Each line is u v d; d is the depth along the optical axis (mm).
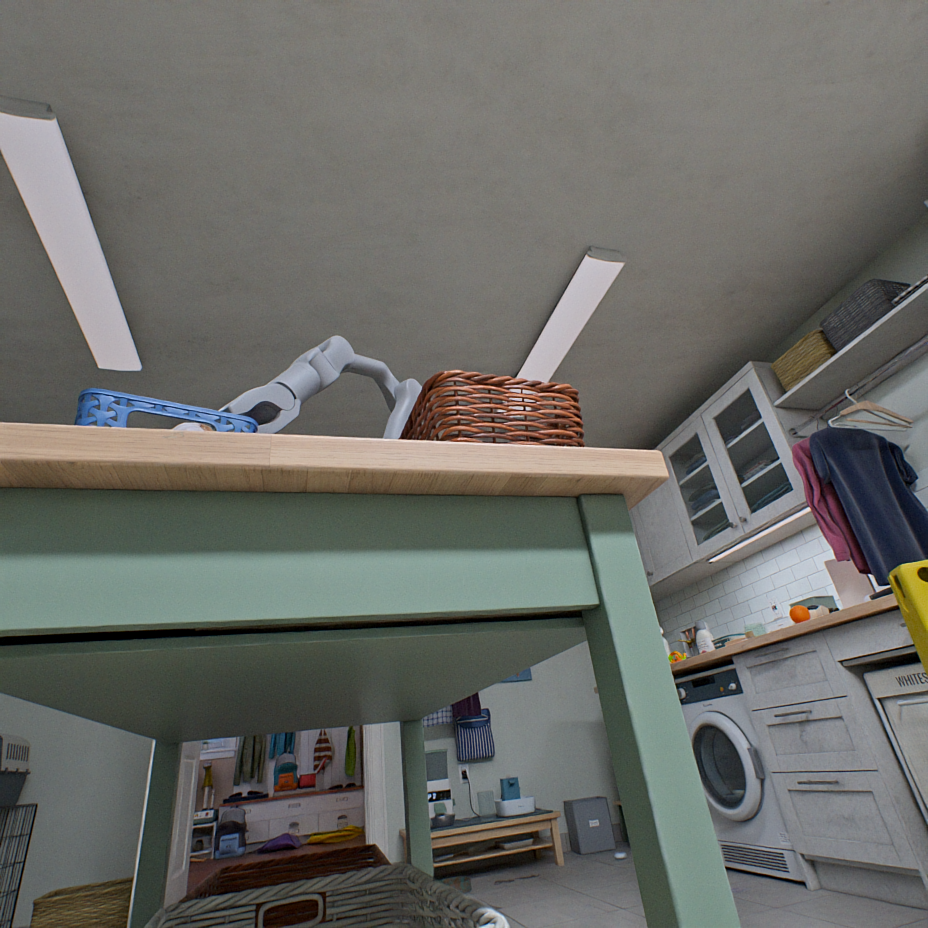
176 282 2277
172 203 1970
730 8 1630
